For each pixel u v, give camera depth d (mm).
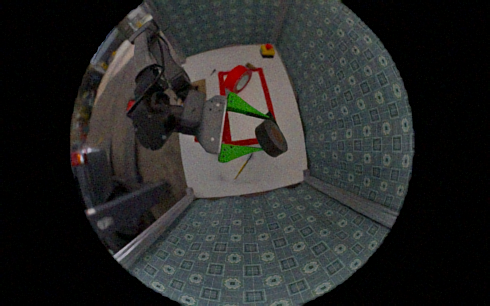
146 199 794
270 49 436
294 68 417
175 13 141
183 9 137
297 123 476
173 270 66
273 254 136
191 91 116
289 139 474
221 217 304
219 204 407
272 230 222
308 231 166
